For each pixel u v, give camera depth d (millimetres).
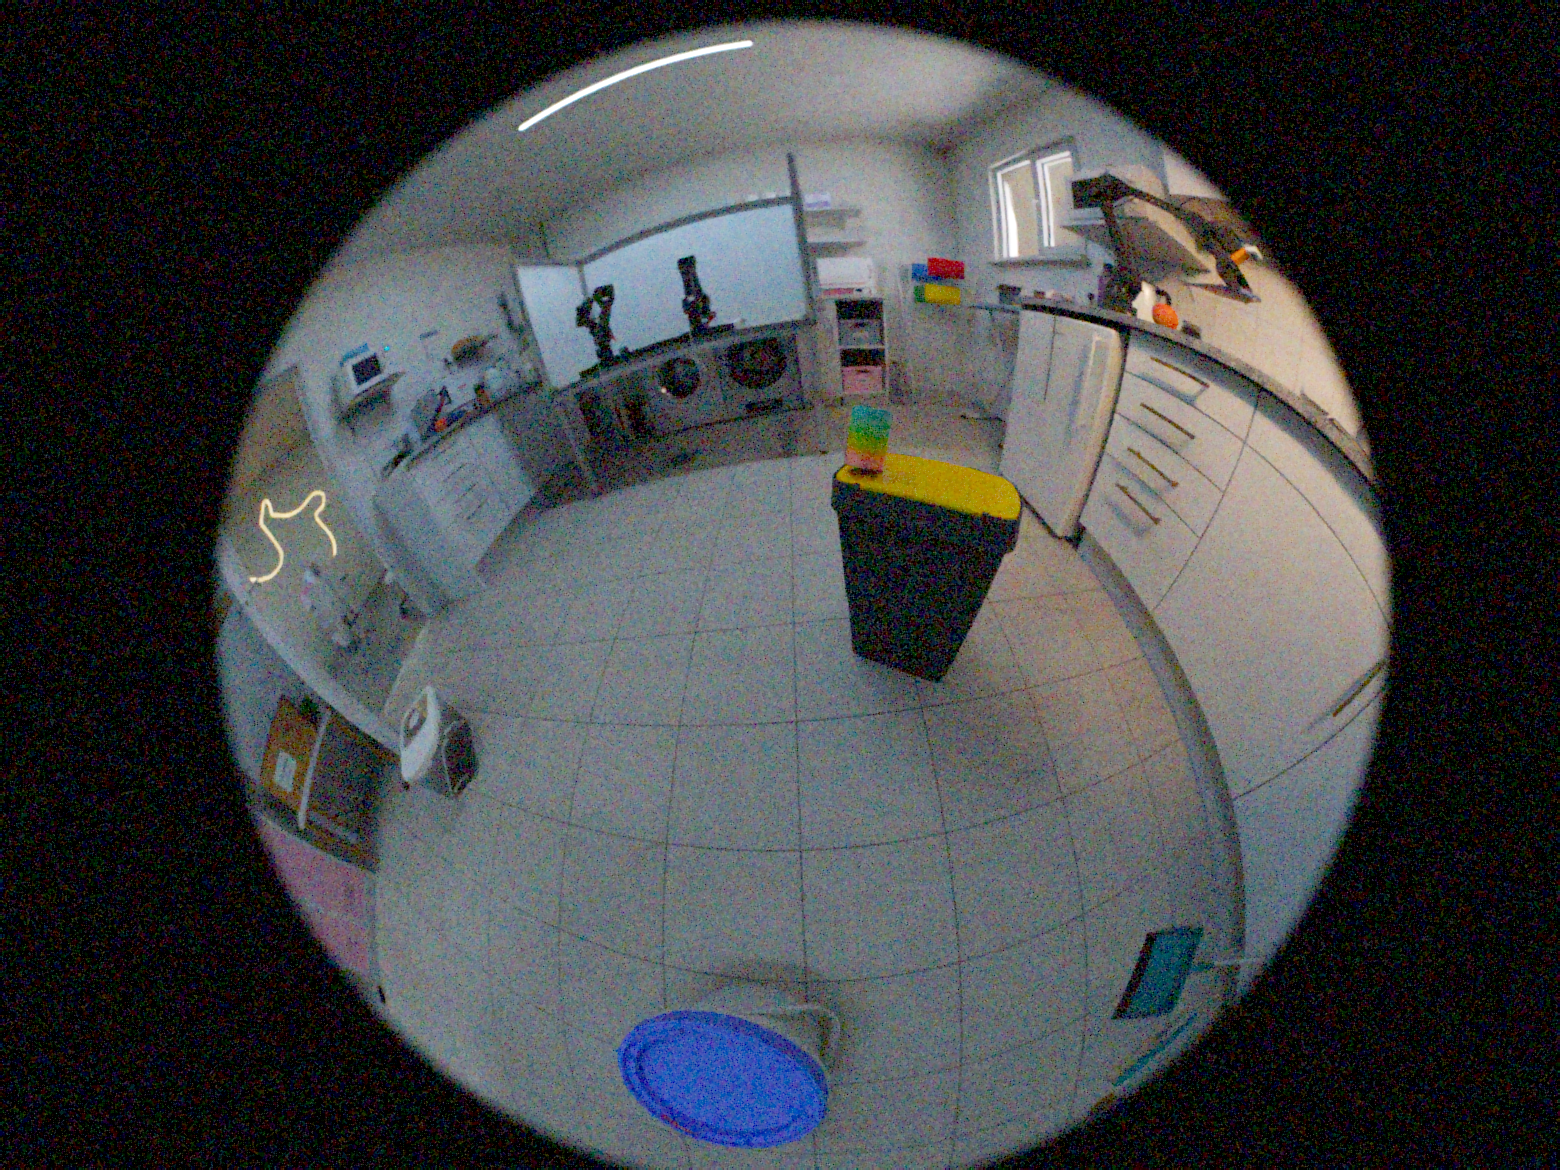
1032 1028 177
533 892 467
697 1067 136
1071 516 964
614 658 956
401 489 795
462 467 1122
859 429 480
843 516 558
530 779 688
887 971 374
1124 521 702
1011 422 1170
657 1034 168
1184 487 438
